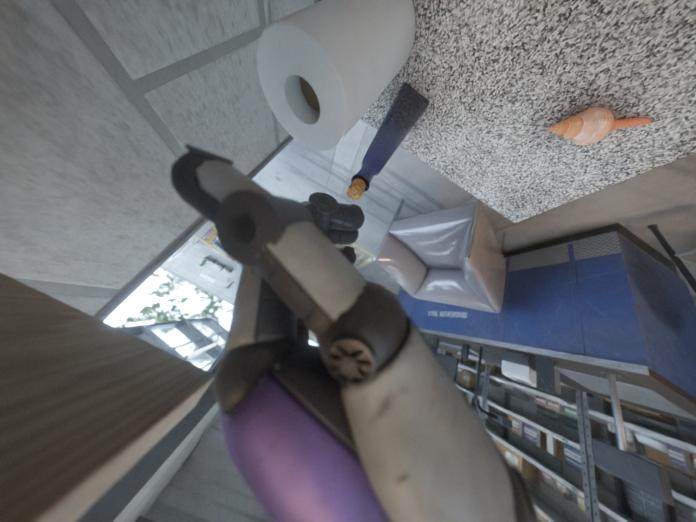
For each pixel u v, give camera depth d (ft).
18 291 0.317
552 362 3.206
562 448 6.345
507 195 1.265
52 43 0.405
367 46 0.566
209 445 8.050
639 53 0.650
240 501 6.646
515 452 6.926
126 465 0.207
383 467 0.170
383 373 0.185
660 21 0.591
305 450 0.175
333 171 5.967
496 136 1.024
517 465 6.713
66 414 0.185
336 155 5.358
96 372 0.246
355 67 0.531
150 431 0.217
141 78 0.561
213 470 7.169
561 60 0.731
